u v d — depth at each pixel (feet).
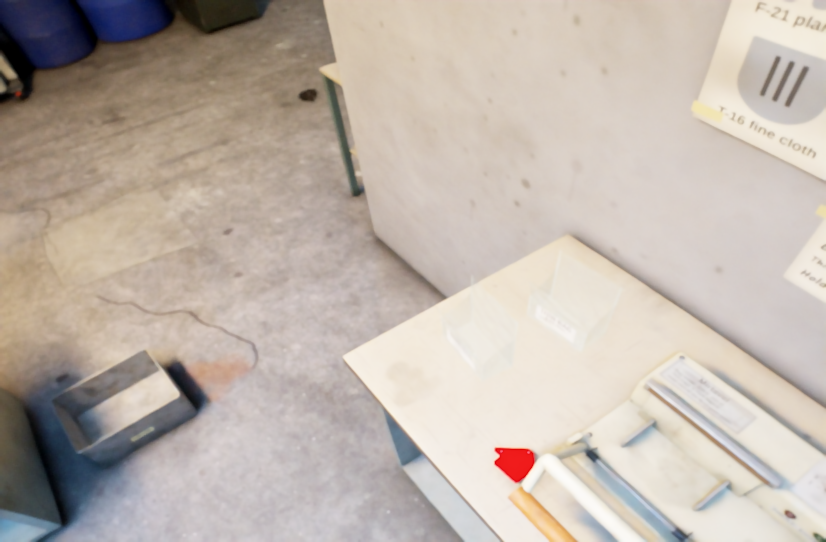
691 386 2.931
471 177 4.968
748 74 2.413
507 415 3.231
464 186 5.163
